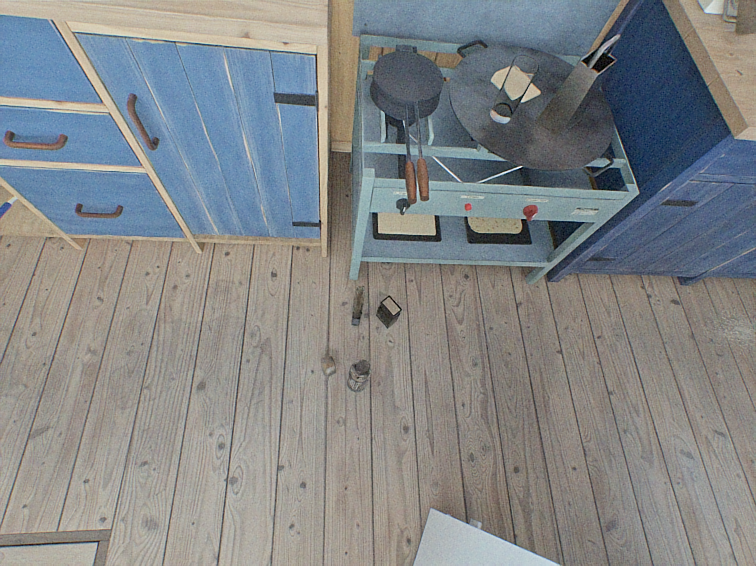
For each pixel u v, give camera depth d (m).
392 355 1.349
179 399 1.211
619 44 1.200
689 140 0.956
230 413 1.212
